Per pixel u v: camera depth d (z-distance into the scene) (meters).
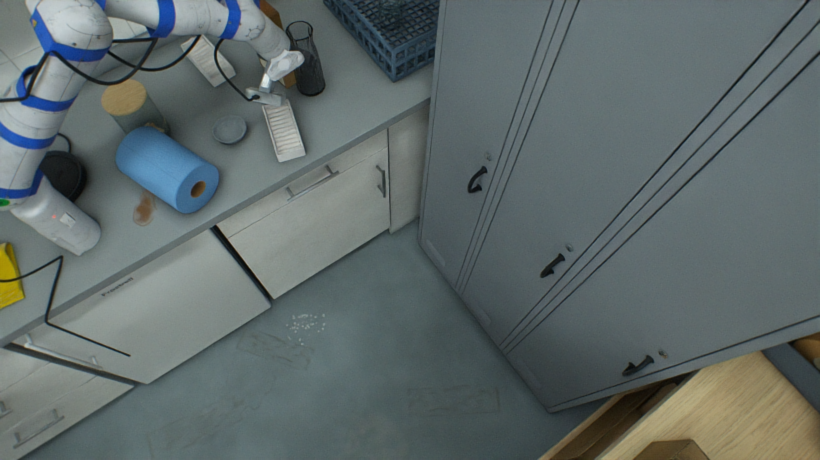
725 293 0.776
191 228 1.225
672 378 1.765
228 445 1.844
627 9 0.653
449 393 1.941
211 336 1.891
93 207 1.243
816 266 0.615
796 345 1.064
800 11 0.483
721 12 0.550
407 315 2.065
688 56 0.615
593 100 0.800
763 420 1.066
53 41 0.689
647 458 0.970
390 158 1.661
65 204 1.081
